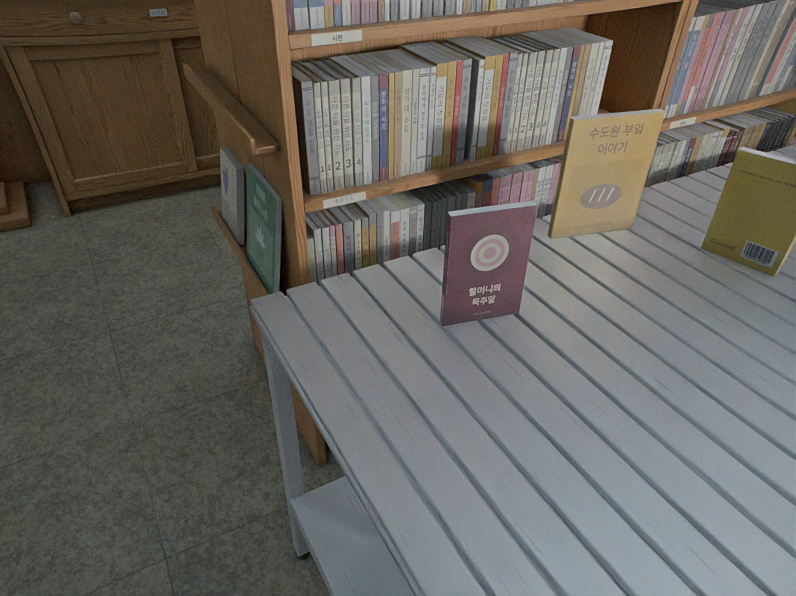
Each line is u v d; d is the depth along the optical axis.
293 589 1.311
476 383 0.821
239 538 1.405
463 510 0.662
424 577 0.601
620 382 0.828
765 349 0.890
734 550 0.634
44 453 1.593
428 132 1.204
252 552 1.377
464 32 1.397
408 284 1.007
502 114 1.272
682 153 1.636
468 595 0.587
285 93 0.998
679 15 1.329
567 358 0.872
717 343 0.899
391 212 1.267
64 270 2.269
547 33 1.355
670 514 0.665
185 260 2.341
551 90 1.300
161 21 2.376
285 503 1.480
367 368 0.840
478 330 0.912
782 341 0.906
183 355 1.904
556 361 0.860
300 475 1.199
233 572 1.339
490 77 1.207
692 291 1.014
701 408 0.793
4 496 1.493
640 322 0.936
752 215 1.029
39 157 2.800
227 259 2.353
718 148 1.701
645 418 0.776
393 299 0.972
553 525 0.650
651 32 1.396
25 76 2.280
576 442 0.742
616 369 0.849
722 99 1.595
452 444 0.735
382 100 1.120
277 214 1.180
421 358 0.859
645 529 0.649
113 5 2.281
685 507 0.672
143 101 2.508
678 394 0.812
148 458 1.583
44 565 1.355
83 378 1.815
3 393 1.763
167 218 2.601
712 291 1.006
